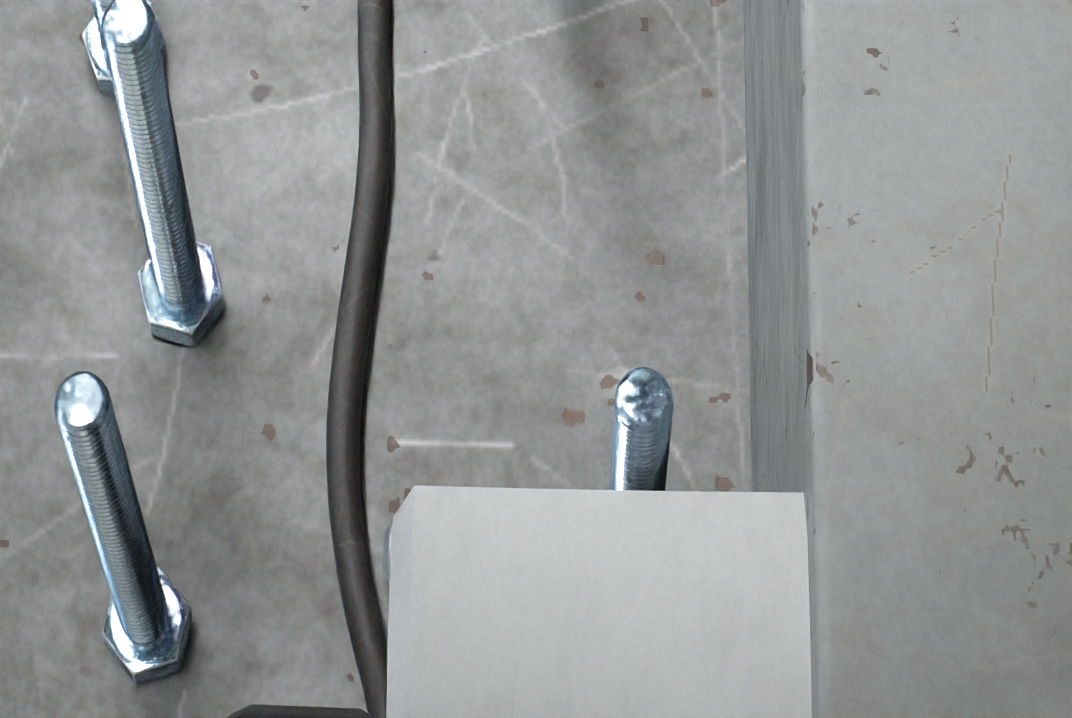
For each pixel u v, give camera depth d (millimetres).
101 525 477
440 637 355
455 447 550
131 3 480
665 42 589
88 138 572
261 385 552
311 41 584
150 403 549
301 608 534
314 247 565
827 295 369
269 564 537
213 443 547
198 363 553
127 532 482
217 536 539
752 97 474
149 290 552
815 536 357
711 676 355
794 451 385
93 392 451
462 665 354
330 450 541
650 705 353
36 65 577
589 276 566
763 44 451
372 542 541
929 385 364
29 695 523
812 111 380
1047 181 377
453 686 352
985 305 370
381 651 525
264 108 577
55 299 557
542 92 582
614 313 563
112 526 477
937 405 363
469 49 585
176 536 538
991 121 381
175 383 551
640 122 581
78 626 529
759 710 354
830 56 383
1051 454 361
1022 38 386
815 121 379
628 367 559
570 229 570
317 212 568
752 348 465
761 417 444
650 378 458
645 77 585
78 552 535
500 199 572
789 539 364
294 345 556
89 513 475
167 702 524
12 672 524
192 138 573
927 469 360
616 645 356
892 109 380
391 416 551
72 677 525
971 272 371
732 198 575
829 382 364
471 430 551
